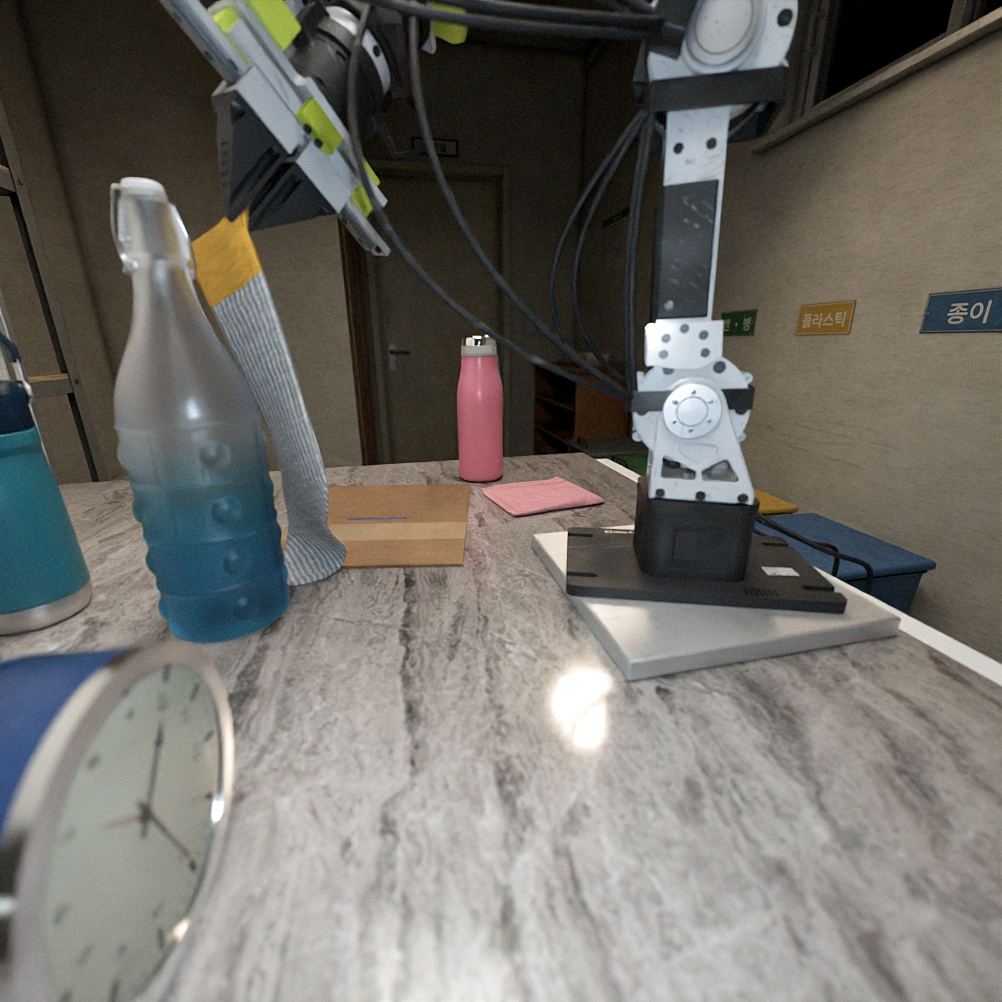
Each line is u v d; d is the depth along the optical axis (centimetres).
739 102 29.4
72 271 184.9
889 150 123.5
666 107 30.0
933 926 18.2
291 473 40.0
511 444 365.6
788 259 157.4
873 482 134.1
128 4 171.8
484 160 303.7
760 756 25.7
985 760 25.3
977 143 105.1
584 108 305.6
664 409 35.5
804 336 153.3
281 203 34.6
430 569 47.0
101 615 39.6
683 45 29.1
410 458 359.6
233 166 31.5
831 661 33.2
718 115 30.2
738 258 180.0
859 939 17.8
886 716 28.3
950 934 18.0
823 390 147.8
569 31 25.6
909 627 37.5
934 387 117.1
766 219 165.3
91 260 192.6
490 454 74.2
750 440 180.5
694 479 36.9
